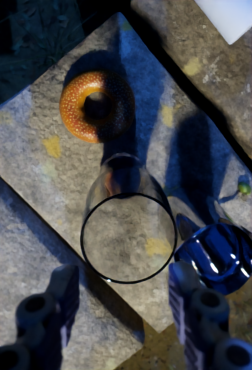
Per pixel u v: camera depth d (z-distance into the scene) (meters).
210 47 0.337
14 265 0.341
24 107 0.326
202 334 0.078
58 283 0.104
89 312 0.355
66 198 0.339
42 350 0.073
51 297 0.095
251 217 0.361
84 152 0.336
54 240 0.365
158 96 0.337
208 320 0.085
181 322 0.096
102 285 0.384
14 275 0.342
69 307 0.099
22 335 0.084
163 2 0.327
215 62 0.339
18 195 0.369
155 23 0.331
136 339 0.367
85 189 0.340
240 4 0.274
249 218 0.361
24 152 0.330
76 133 0.301
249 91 0.346
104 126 0.302
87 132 0.299
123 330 0.361
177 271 0.111
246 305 1.155
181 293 0.098
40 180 0.334
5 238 0.337
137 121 0.338
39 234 0.349
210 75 0.340
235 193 0.356
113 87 0.299
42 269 0.345
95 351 0.361
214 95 0.344
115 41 0.327
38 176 0.334
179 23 0.331
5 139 0.327
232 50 0.339
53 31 1.009
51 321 0.085
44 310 0.089
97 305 0.355
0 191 0.342
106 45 0.327
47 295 0.097
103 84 0.299
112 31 0.326
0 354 0.069
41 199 0.336
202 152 0.348
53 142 0.332
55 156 0.333
